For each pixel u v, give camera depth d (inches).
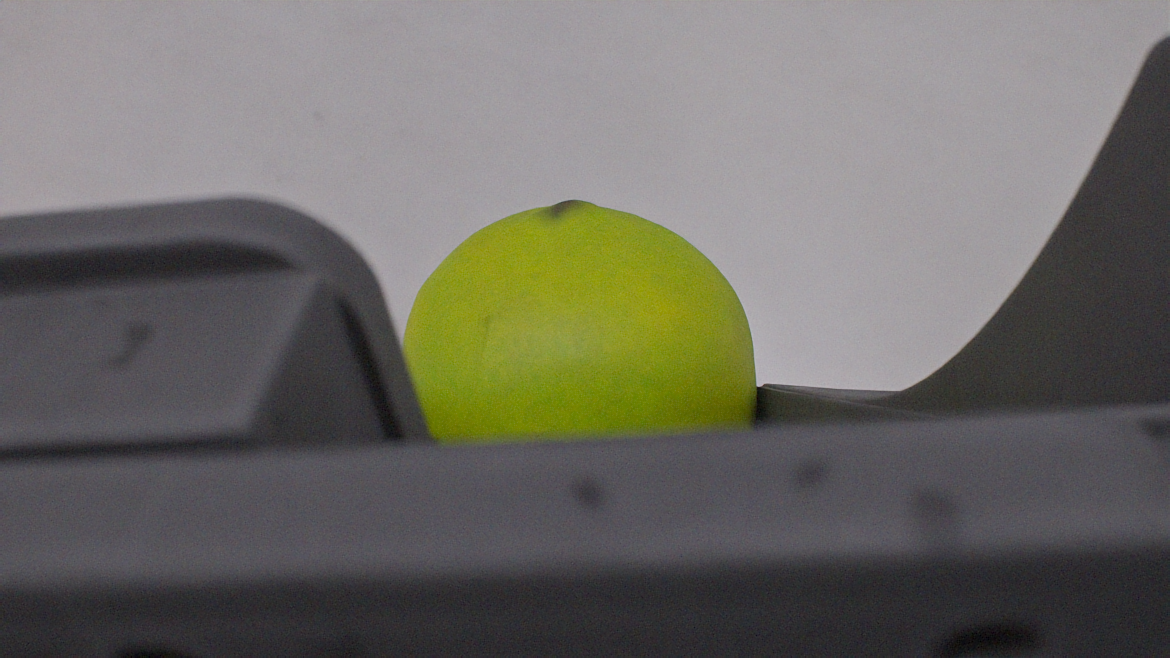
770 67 14.78
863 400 3.31
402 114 15.36
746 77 14.78
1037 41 14.35
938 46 14.54
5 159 16.12
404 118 15.33
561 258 4.87
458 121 15.18
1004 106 14.06
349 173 15.12
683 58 15.04
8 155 16.14
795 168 14.16
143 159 15.73
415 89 15.49
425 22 15.91
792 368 13.16
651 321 4.59
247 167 15.41
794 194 14.02
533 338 4.54
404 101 15.44
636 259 4.87
